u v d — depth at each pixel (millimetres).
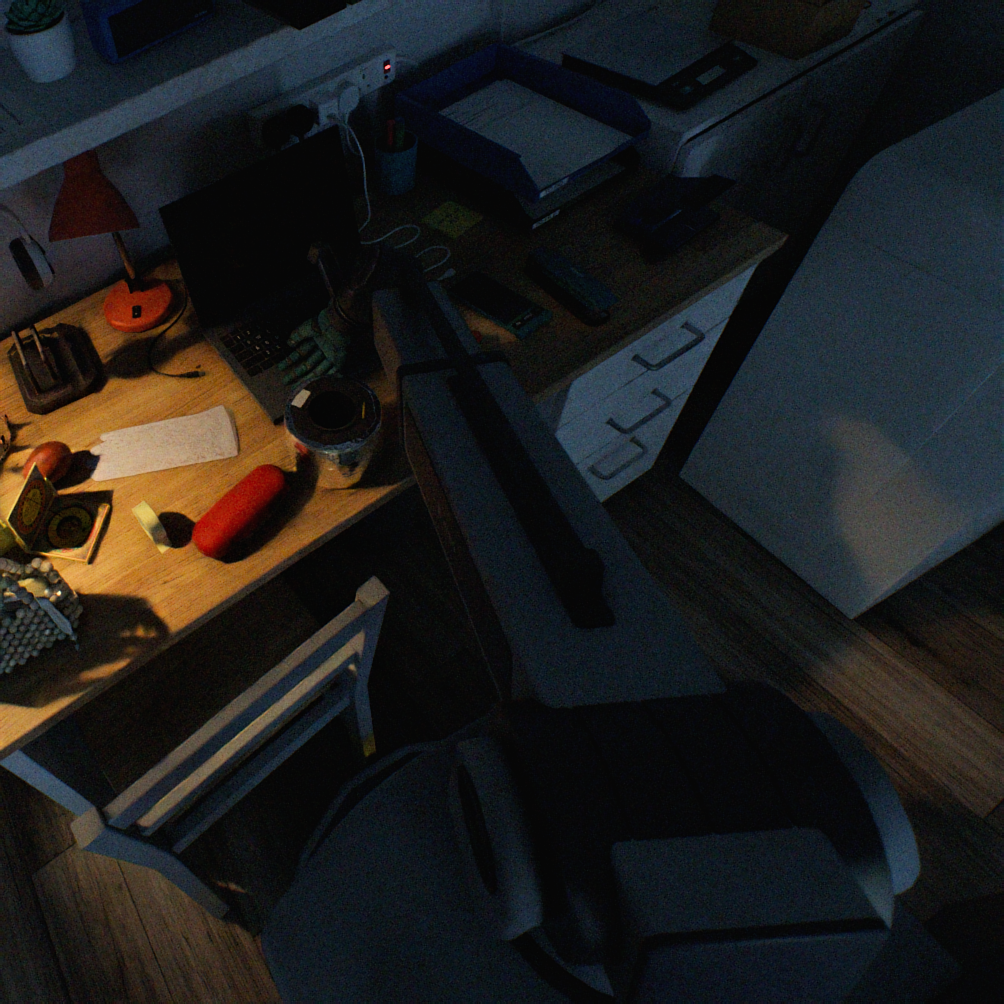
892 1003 414
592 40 1464
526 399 596
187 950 1303
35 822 1472
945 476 1152
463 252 1274
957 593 1472
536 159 1284
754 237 1184
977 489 1118
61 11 917
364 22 1347
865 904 303
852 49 1399
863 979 422
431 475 581
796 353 1277
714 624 1504
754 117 1340
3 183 874
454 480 534
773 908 306
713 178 1160
